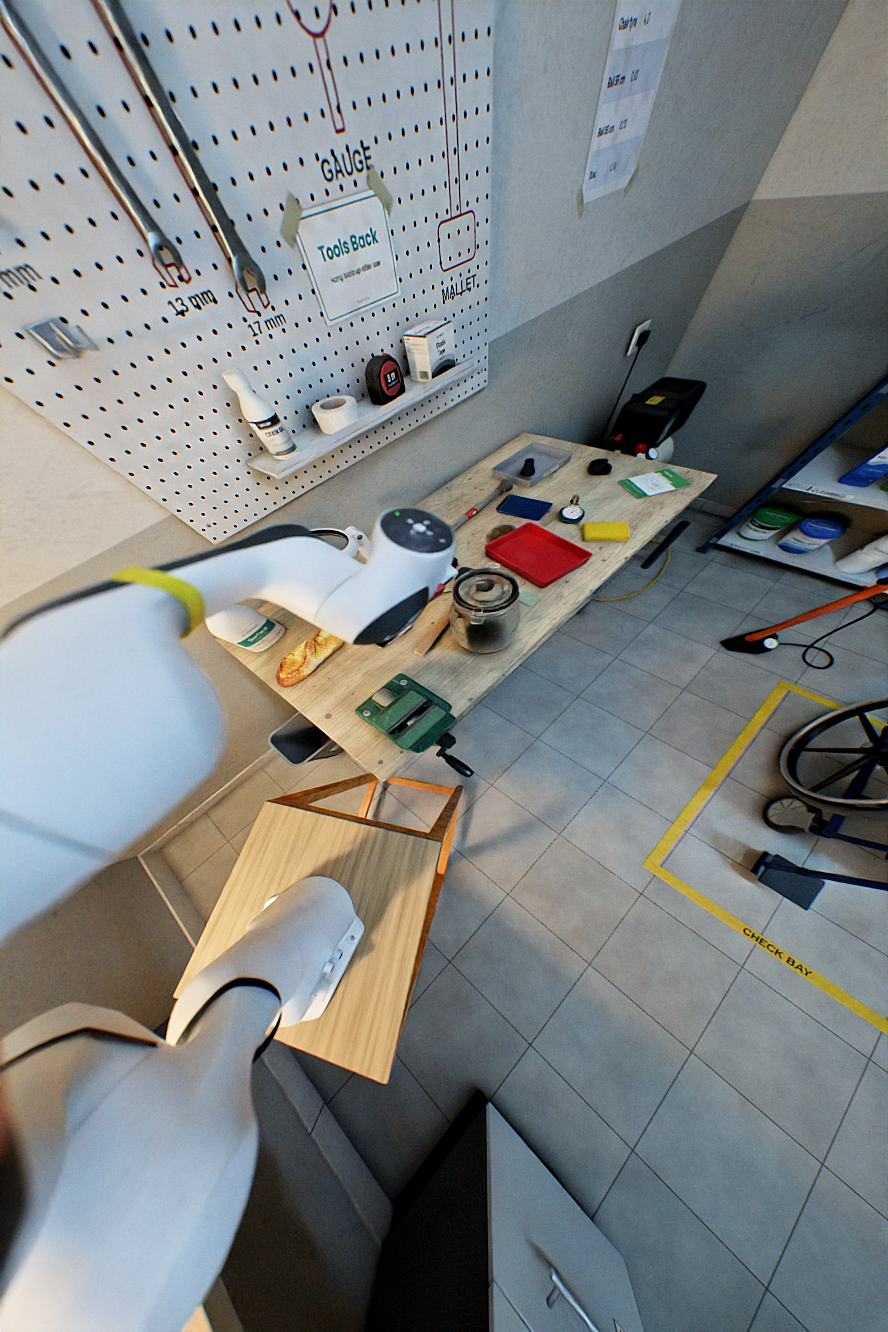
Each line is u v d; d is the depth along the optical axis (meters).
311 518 0.722
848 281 1.018
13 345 0.321
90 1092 0.225
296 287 0.430
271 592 0.282
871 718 1.245
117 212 0.309
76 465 0.420
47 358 0.339
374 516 0.851
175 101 0.291
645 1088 0.875
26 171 0.269
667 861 1.109
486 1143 0.765
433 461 0.857
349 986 0.485
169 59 0.277
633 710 1.374
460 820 1.251
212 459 0.501
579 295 0.797
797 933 0.984
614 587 1.698
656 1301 0.726
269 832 0.606
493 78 0.431
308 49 0.317
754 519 1.499
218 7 0.275
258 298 0.413
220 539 0.597
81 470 0.426
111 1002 0.860
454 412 0.788
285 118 0.335
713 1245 0.751
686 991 0.954
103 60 0.260
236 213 0.356
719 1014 0.924
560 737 1.357
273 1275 0.651
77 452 0.413
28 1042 0.244
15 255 0.290
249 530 0.643
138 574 0.189
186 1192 0.198
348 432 0.532
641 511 0.786
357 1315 0.668
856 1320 0.688
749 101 0.736
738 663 1.416
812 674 1.354
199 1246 0.187
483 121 0.440
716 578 1.646
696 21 0.548
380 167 0.405
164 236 0.327
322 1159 0.837
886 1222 0.738
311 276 0.431
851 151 0.858
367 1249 0.751
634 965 0.994
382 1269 0.717
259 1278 0.639
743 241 1.065
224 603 0.248
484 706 1.467
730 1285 0.724
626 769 1.266
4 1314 0.168
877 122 0.813
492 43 0.396
